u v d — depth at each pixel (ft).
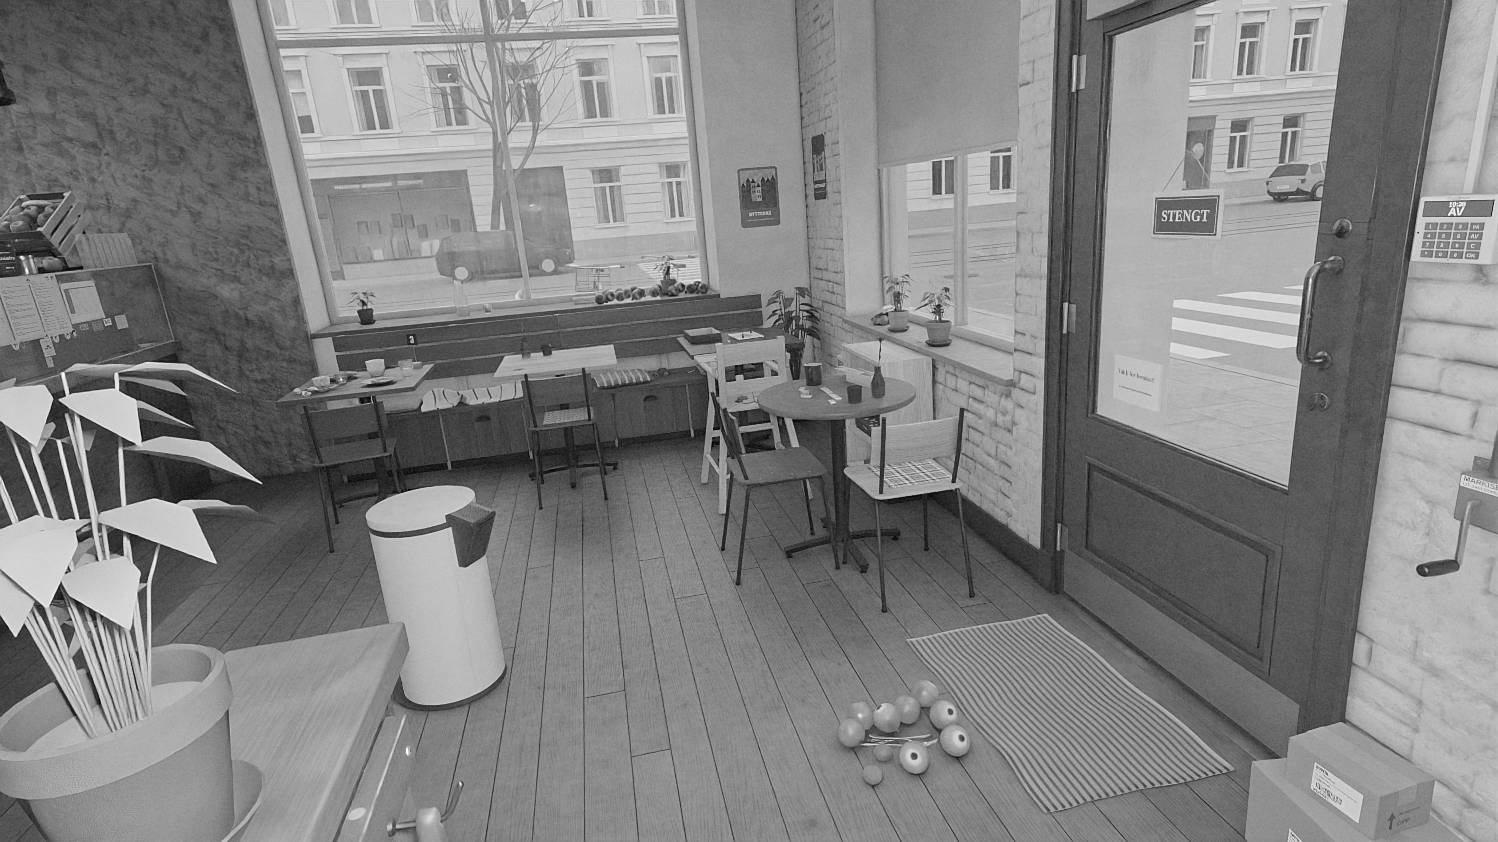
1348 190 5.729
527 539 13.261
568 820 7.035
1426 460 5.451
